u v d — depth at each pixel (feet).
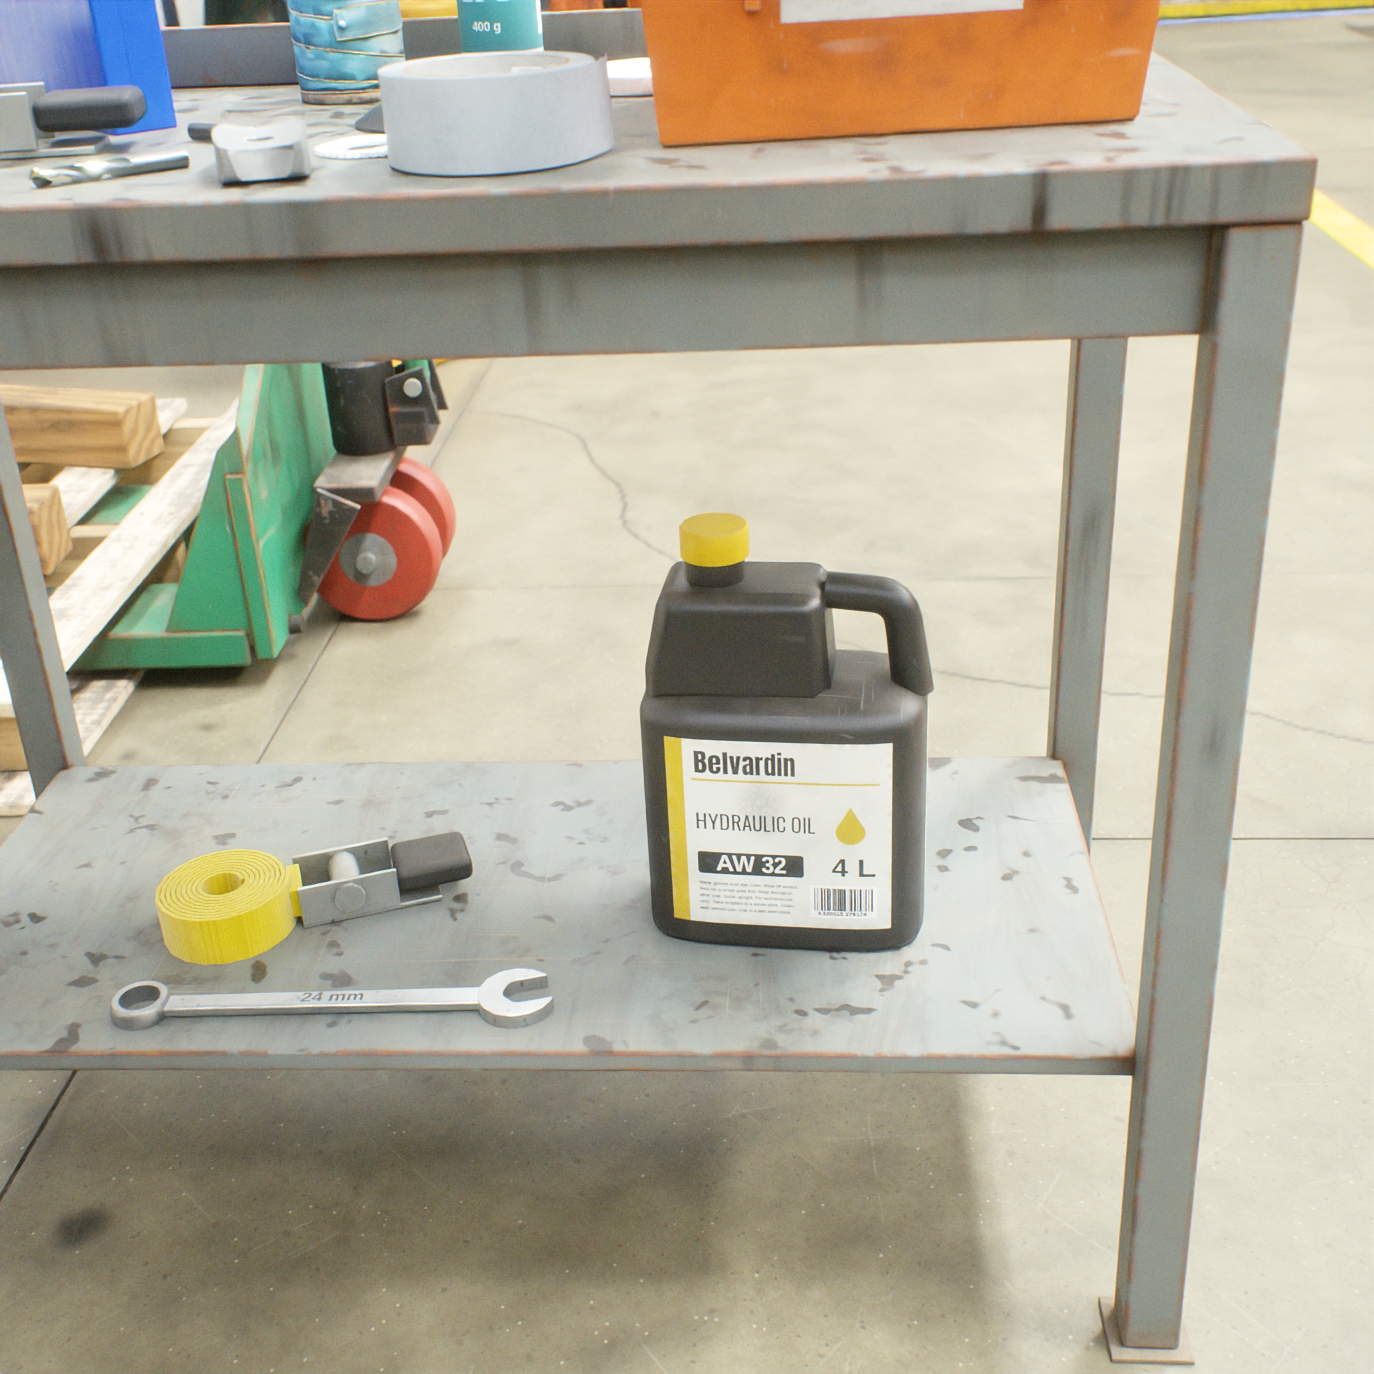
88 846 4.352
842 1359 3.665
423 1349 3.743
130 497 8.108
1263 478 2.776
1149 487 8.284
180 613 6.622
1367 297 11.195
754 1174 4.173
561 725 6.345
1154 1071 3.318
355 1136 4.368
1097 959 3.716
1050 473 8.533
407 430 7.046
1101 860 5.351
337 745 6.290
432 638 7.107
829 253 2.705
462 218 2.668
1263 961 4.850
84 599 6.555
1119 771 5.843
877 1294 3.820
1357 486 8.152
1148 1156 3.412
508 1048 3.535
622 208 2.644
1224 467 2.772
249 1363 3.736
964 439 9.071
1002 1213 4.023
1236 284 2.641
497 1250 3.991
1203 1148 4.189
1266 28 24.444
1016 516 8.030
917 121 2.904
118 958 3.899
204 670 6.933
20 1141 4.422
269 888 3.907
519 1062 3.533
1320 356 10.077
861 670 3.650
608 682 6.652
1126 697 6.329
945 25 2.824
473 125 2.716
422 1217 4.099
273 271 2.779
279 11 20.936
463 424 9.748
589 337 2.792
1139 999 3.364
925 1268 3.882
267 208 2.682
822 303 2.741
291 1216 4.125
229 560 6.513
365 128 3.245
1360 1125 4.240
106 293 2.815
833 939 3.757
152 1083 4.600
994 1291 3.814
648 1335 3.746
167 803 4.531
